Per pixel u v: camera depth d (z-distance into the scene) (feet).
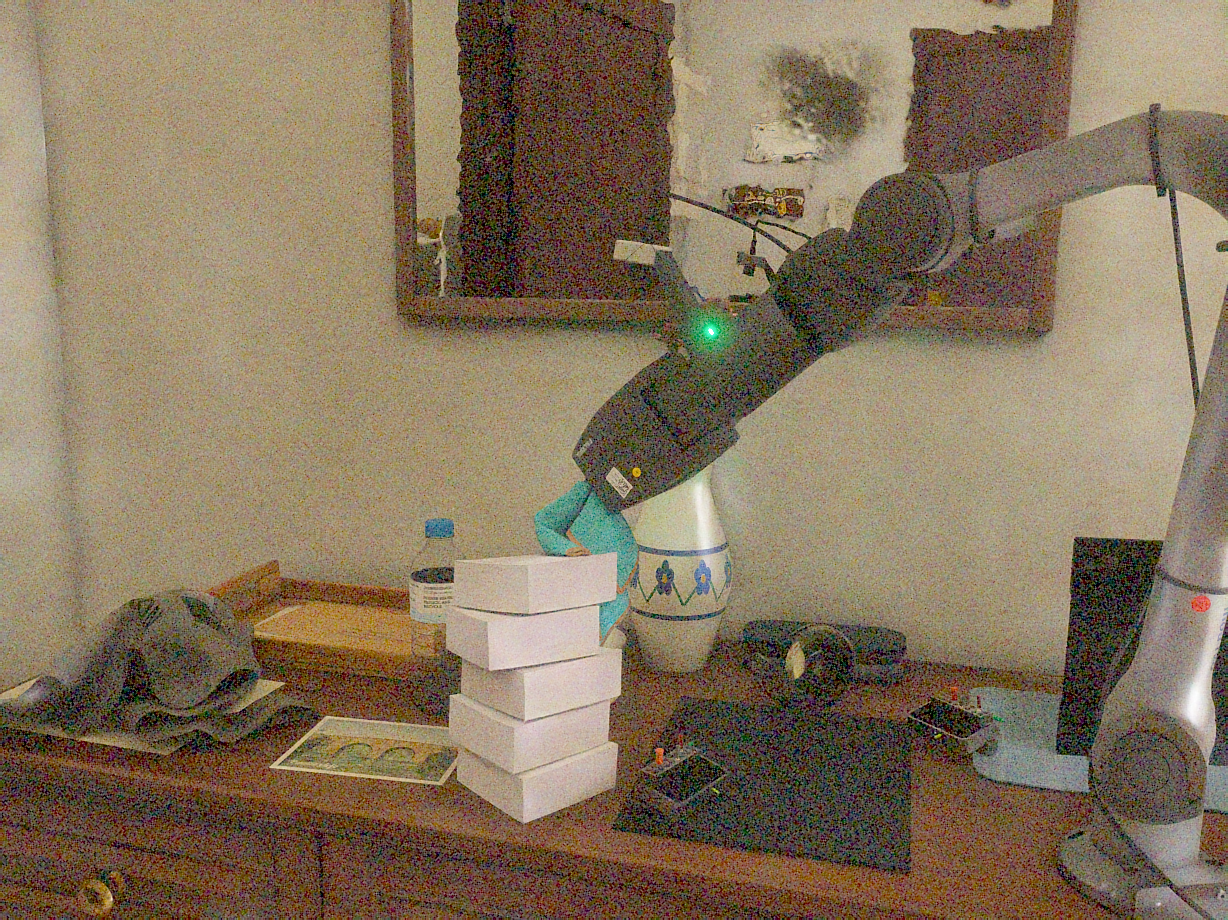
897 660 3.529
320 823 2.705
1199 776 2.160
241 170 4.209
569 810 2.679
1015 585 3.633
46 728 3.110
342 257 4.147
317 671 3.574
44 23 4.354
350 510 4.320
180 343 4.419
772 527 3.839
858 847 2.497
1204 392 2.179
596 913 2.567
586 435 2.810
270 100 4.125
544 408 4.012
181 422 4.481
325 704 3.307
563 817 2.644
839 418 3.709
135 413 4.540
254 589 4.467
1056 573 3.589
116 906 3.033
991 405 3.561
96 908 2.880
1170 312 3.364
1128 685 2.309
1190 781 2.170
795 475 3.785
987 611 3.673
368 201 4.077
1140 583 2.889
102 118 4.350
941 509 3.661
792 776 2.844
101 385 4.566
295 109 4.101
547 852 2.532
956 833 2.591
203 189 4.271
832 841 2.522
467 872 2.652
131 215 4.386
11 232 4.316
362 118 4.029
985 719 2.996
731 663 3.693
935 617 3.727
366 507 4.297
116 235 4.422
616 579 2.762
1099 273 3.404
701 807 2.674
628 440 2.747
